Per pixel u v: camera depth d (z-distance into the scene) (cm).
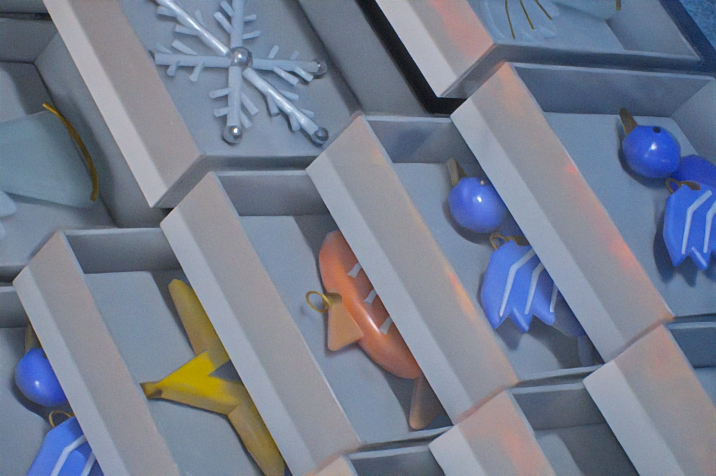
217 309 57.0
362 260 58.2
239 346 56.4
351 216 58.4
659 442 51.8
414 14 61.8
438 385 56.1
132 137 59.7
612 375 52.9
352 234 58.4
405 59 70.7
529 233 58.7
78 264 55.6
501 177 59.4
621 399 52.7
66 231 56.2
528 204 58.7
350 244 58.5
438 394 56.1
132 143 59.7
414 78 70.3
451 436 52.0
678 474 51.3
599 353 56.9
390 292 57.3
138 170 59.5
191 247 57.8
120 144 60.2
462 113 60.5
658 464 51.8
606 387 53.0
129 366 54.0
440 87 61.1
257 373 55.9
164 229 58.7
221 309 56.9
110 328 54.6
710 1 179.3
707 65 70.6
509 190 59.2
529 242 58.7
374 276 57.8
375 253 57.7
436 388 56.1
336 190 58.9
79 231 56.6
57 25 62.4
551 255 58.1
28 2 67.7
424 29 61.5
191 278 57.9
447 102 69.8
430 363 56.3
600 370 53.1
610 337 56.5
